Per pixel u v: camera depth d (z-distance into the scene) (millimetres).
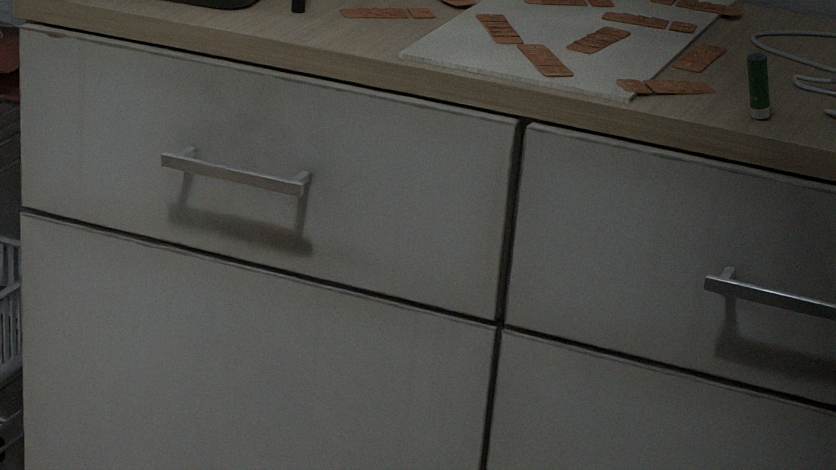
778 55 1524
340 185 1514
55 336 1715
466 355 1523
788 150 1338
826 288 1357
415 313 1529
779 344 1393
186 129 1560
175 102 1554
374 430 1594
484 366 1519
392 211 1501
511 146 1430
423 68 1448
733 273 1377
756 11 1643
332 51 1478
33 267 1694
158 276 1634
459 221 1477
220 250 1593
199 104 1544
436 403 1555
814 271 1357
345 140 1495
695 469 1467
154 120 1571
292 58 1497
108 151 1605
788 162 1342
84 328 1695
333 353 1582
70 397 1736
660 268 1413
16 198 2158
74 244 1662
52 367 1732
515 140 1428
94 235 1648
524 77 1423
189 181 1579
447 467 1575
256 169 1544
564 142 1408
